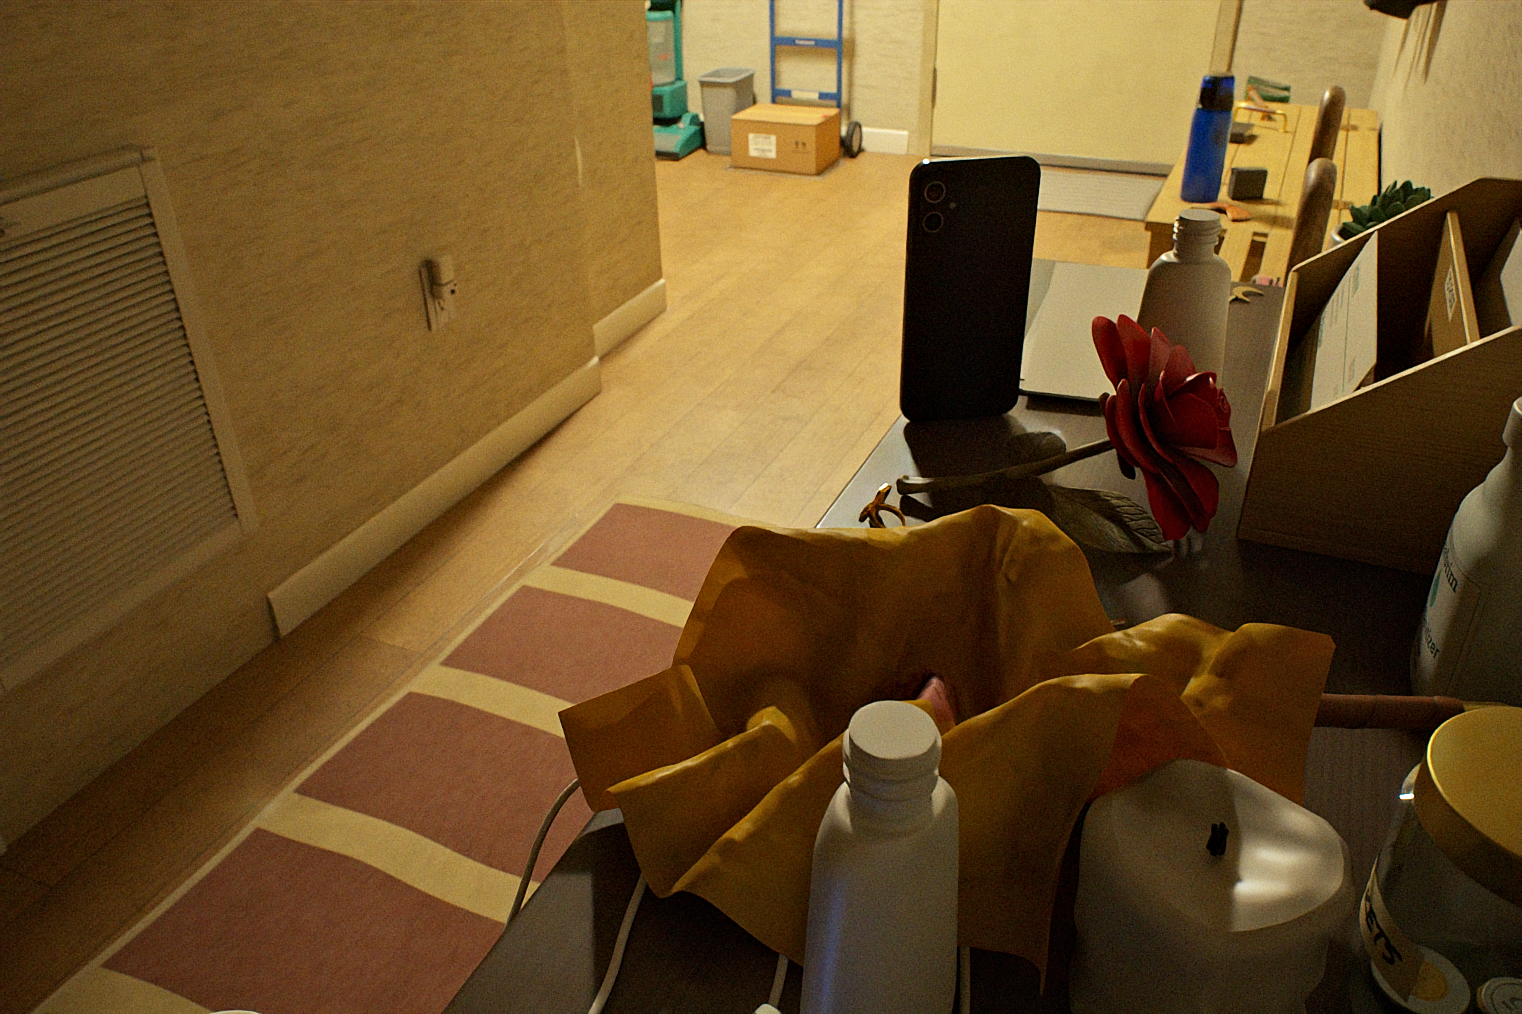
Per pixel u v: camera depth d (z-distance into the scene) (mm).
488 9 2073
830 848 296
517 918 413
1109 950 348
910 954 315
